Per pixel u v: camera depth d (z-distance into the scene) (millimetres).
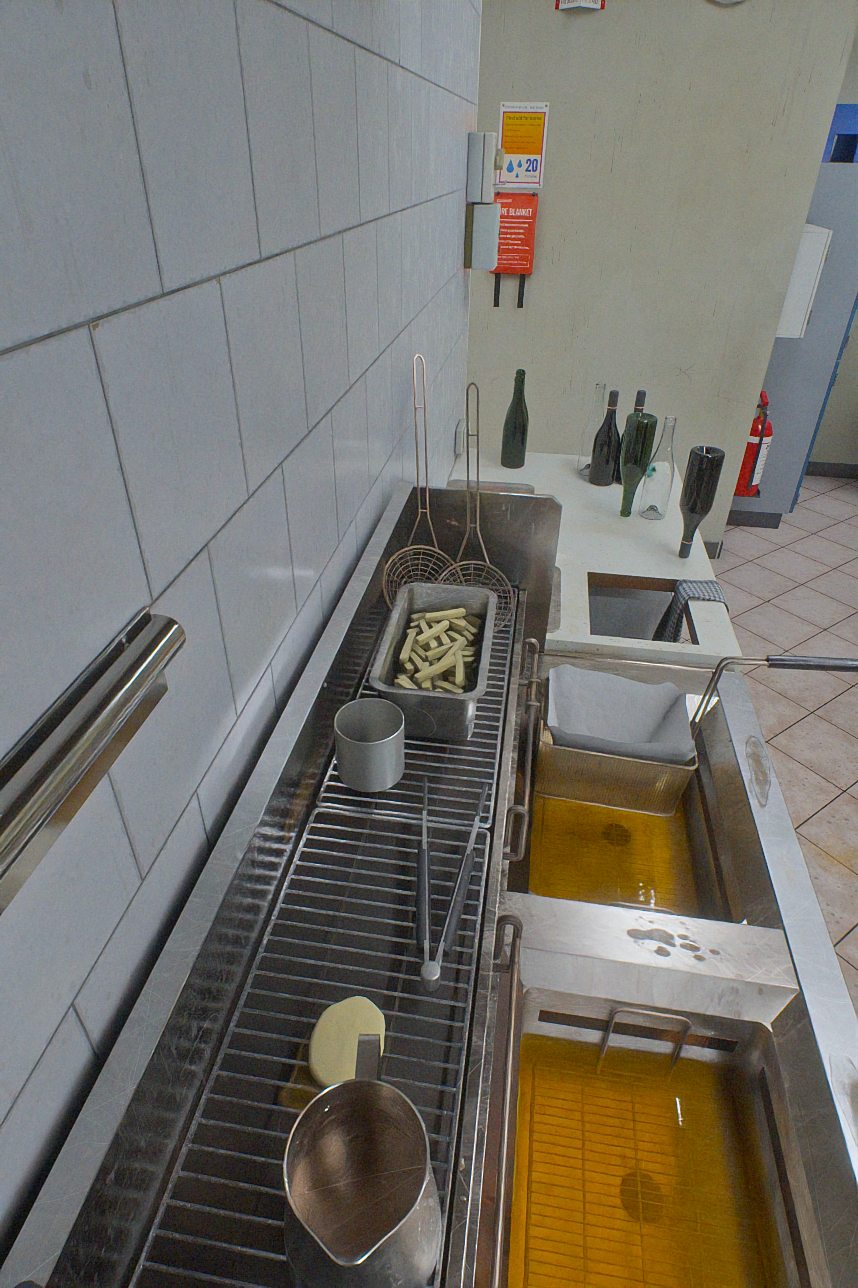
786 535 4195
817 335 3679
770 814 1225
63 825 466
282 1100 722
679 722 1344
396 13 1120
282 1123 705
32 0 376
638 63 2858
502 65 2927
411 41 1239
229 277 636
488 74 2949
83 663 478
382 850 981
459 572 1435
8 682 409
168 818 622
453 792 1072
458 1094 705
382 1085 581
